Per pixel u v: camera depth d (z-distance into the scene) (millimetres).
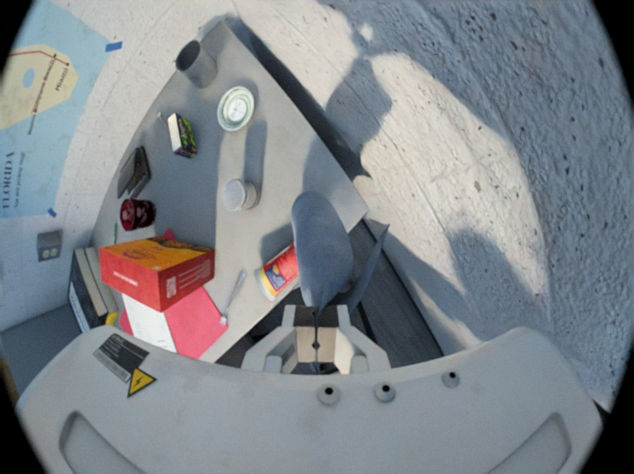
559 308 91
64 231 365
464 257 275
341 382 51
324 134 678
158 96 478
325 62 307
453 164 190
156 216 497
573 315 70
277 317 1259
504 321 219
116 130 415
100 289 482
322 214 271
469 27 78
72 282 425
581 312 58
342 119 432
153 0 248
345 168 730
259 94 466
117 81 318
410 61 153
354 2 151
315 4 201
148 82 419
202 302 497
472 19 71
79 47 152
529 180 96
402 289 1213
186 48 381
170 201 492
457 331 531
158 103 479
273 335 80
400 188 383
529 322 151
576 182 50
